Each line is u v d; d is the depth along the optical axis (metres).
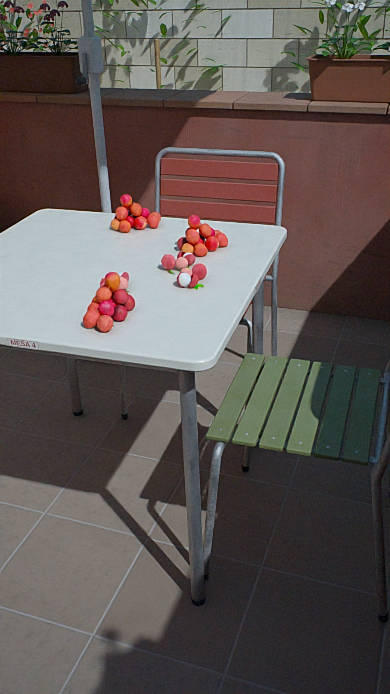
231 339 2.866
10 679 1.499
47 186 3.232
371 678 1.479
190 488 1.482
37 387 2.569
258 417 1.590
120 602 1.676
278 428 1.549
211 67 5.150
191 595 1.673
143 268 1.651
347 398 1.650
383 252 2.834
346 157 2.698
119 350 1.293
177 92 2.984
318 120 2.665
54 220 1.998
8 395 2.525
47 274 1.634
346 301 2.998
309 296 3.047
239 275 1.598
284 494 2.007
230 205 2.332
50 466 2.150
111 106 2.928
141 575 1.750
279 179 2.253
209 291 1.521
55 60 2.956
